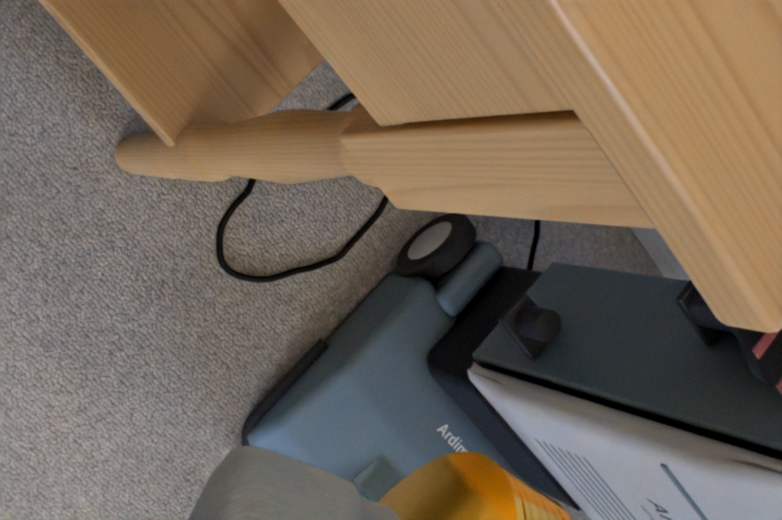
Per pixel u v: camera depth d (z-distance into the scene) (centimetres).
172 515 103.6
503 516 6.4
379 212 111.3
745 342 62.8
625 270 128.2
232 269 104.3
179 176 79.8
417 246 110.0
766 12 27.4
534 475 102.8
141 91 75.5
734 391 67.4
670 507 74.2
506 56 32.2
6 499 95.8
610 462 76.4
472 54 33.6
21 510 96.5
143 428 101.6
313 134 54.6
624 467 74.9
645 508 79.0
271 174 60.9
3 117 93.6
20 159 94.5
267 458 5.8
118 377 100.2
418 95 38.8
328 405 101.7
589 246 125.4
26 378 96.1
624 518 85.5
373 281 112.2
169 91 76.5
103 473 100.0
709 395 68.8
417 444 105.4
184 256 102.4
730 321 29.8
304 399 101.5
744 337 63.2
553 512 6.7
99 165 98.0
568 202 36.2
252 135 61.8
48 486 97.6
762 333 61.9
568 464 85.1
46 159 95.6
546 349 86.1
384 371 103.0
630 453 71.5
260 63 79.6
